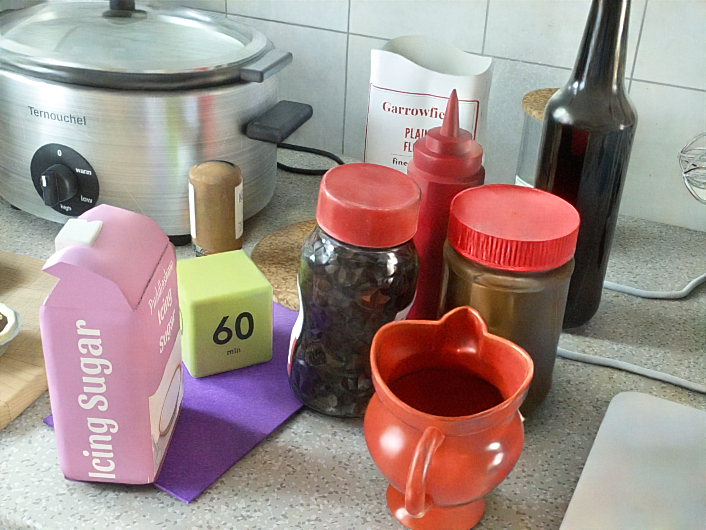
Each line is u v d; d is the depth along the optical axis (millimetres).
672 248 888
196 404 639
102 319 501
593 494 558
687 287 811
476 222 580
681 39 858
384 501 570
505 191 623
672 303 797
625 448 597
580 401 668
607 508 548
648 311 783
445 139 624
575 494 558
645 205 941
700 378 701
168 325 556
